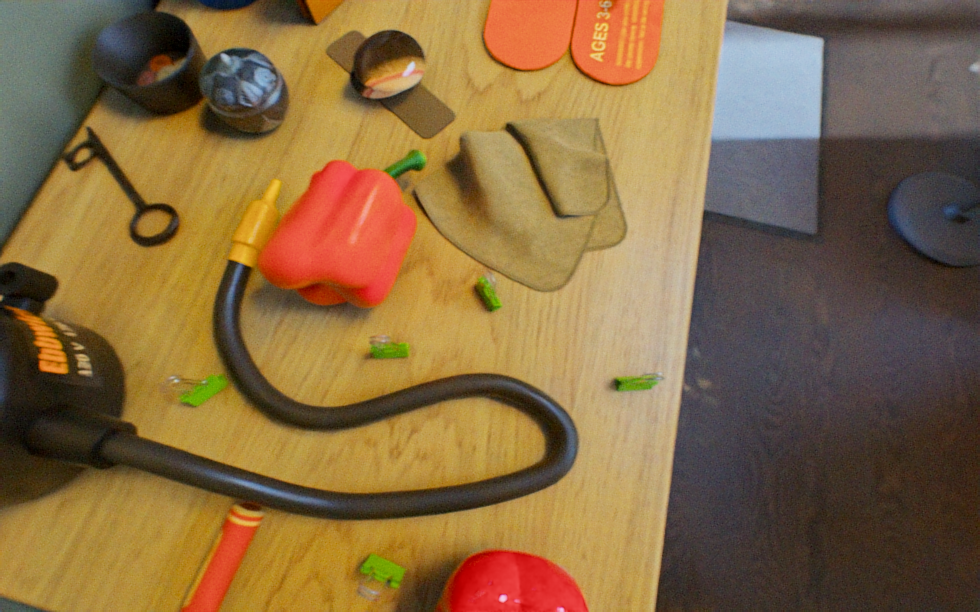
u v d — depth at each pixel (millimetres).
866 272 1303
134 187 338
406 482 281
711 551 1079
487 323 313
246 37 387
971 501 1120
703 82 378
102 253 325
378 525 274
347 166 259
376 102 368
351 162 351
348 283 251
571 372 303
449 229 333
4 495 235
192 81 347
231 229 332
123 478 280
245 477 242
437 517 276
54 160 358
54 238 328
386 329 311
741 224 1342
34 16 323
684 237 335
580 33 386
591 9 395
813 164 1402
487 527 274
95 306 313
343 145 355
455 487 269
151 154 351
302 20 394
